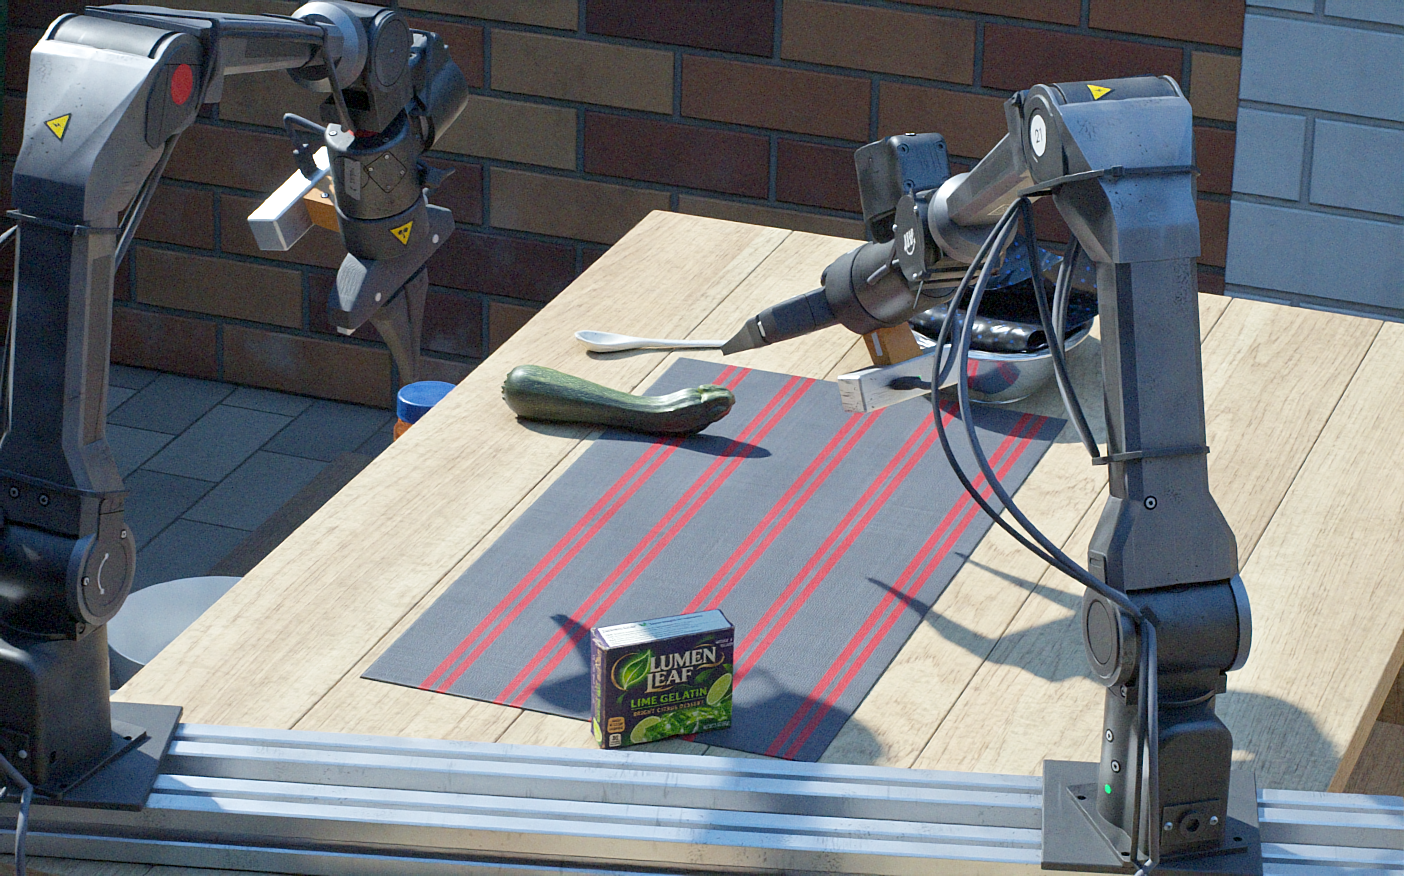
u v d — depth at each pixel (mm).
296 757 2441
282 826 2379
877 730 2581
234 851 2388
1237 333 3220
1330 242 4387
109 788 2385
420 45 2643
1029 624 2727
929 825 2383
